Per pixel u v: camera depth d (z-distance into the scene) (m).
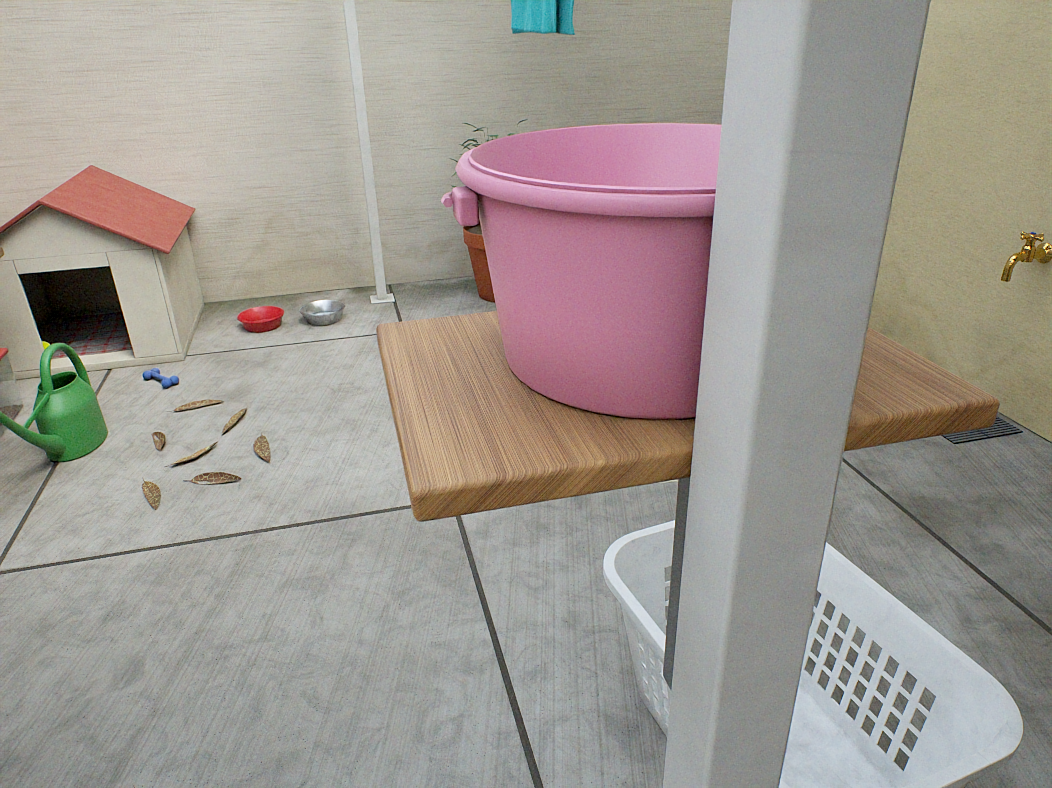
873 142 0.216
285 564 1.713
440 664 1.438
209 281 3.282
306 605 1.591
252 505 1.923
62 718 1.346
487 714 1.333
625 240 0.277
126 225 2.563
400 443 0.315
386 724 1.319
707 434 0.282
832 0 0.196
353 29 2.807
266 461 2.113
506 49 3.172
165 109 2.961
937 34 2.301
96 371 2.689
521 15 2.591
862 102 0.210
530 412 0.331
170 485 2.015
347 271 3.410
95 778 1.238
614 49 3.279
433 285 3.454
